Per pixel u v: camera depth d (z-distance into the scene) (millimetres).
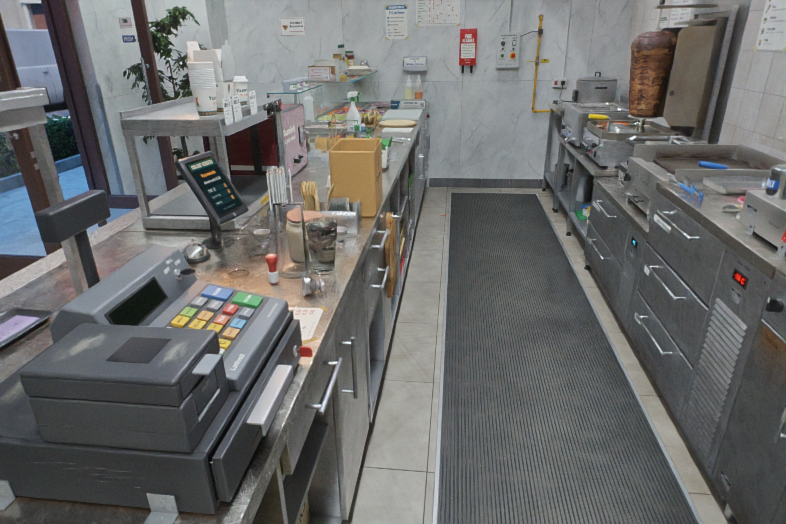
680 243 2059
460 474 1955
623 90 5031
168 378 643
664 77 3298
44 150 981
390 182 2370
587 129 3752
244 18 5263
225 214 1599
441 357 2672
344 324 1488
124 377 647
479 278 3540
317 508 1631
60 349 708
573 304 3174
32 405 682
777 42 2625
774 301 1420
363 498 1862
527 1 4895
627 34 4904
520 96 5239
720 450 1709
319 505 1624
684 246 2023
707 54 3118
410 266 3741
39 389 669
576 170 4033
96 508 737
